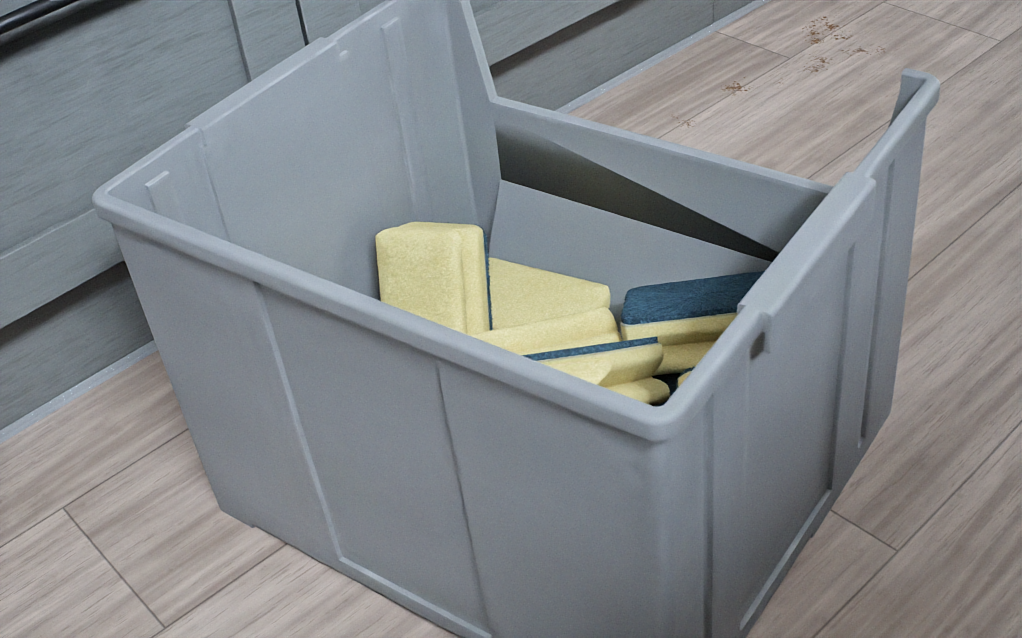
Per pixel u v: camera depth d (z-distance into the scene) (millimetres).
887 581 893
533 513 723
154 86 997
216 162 885
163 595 943
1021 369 1053
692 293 979
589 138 1050
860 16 1595
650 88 1489
